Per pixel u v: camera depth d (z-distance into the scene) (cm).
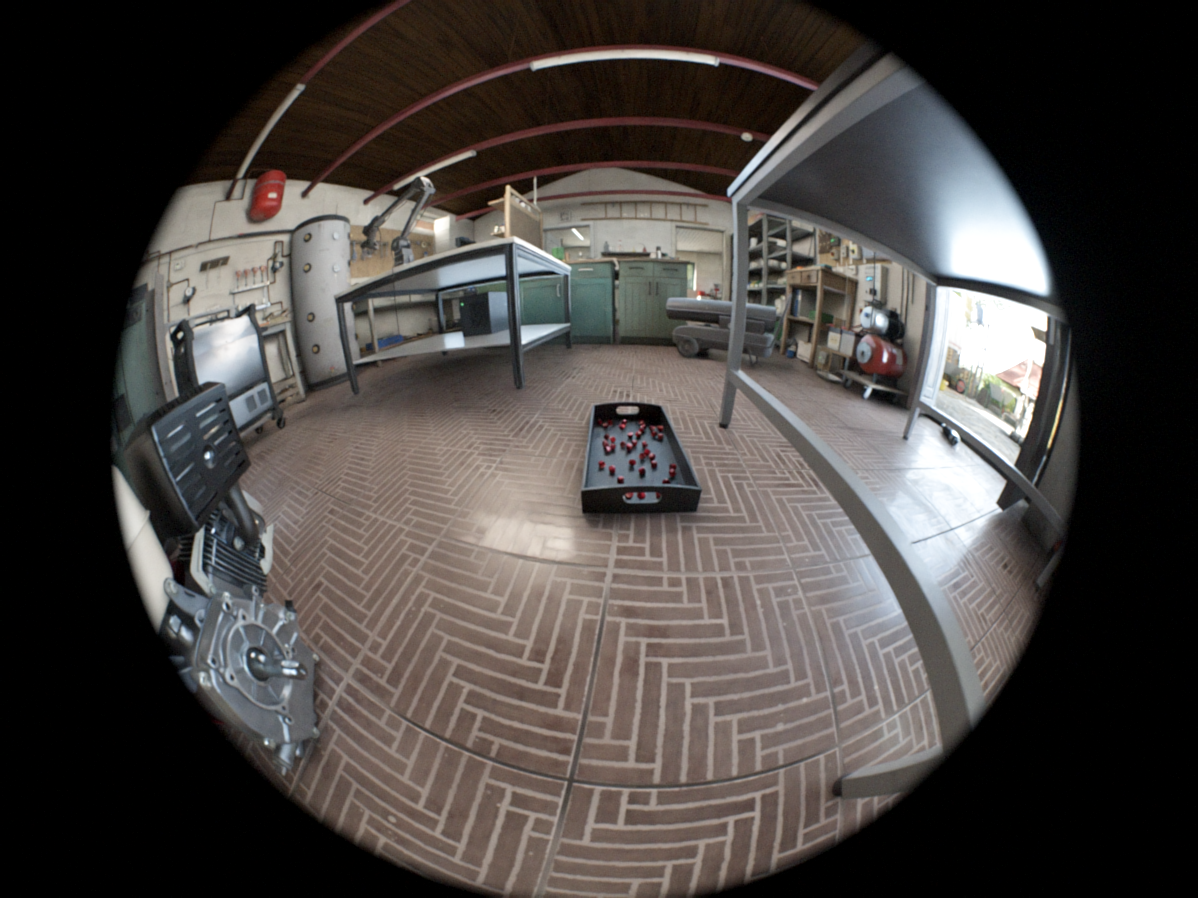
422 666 23.7
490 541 48.1
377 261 250.5
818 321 182.4
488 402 118.8
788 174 35.5
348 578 33.7
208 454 9.3
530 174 247.3
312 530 41.6
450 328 383.6
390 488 60.7
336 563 35.8
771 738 13.3
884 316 104.6
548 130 150.7
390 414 110.4
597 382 142.3
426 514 53.4
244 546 13.7
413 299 277.2
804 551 40.8
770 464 69.5
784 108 84.5
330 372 179.4
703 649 28.3
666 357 205.5
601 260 222.5
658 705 21.6
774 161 30.5
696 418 99.4
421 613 31.9
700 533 49.3
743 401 116.8
